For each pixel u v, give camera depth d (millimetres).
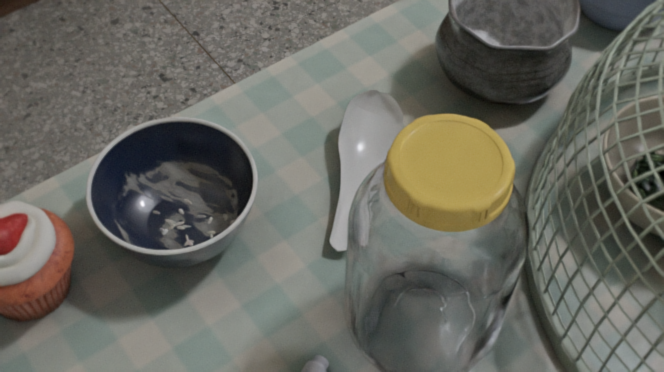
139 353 587
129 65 1778
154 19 1857
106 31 1834
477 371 583
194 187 653
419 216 451
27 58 1786
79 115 1698
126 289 615
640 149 672
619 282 624
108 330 597
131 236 622
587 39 768
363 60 749
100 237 641
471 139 468
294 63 746
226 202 642
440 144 466
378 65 746
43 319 601
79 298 611
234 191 640
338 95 725
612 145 531
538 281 610
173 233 632
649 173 506
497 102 693
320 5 1889
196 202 649
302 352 589
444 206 442
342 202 650
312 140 697
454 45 684
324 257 633
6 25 1842
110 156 620
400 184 450
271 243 640
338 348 591
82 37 1823
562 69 687
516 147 695
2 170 1618
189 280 620
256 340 594
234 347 591
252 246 638
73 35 1826
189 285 618
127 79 1755
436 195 447
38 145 1653
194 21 1855
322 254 635
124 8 1876
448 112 716
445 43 695
